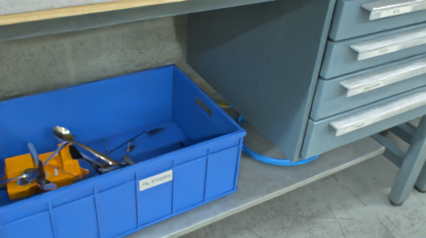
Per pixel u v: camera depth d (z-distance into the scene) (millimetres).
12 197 1115
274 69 981
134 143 1343
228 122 1130
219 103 1528
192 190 1104
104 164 1243
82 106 1248
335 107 945
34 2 459
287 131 995
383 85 941
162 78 1349
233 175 1164
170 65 1347
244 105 1134
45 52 1244
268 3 942
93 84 1229
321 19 814
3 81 1225
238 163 1138
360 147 1423
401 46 897
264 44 991
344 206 1456
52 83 1306
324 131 973
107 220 995
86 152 1292
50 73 1285
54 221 904
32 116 1180
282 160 1295
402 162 1387
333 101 929
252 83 1075
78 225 954
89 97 1244
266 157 1302
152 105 1385
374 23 858
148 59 1438
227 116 1134
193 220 1116
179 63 1513
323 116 939
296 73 917
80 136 1299
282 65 952
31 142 1221
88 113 1271
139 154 1301
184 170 1046
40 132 1219
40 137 1228
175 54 1484
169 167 1012
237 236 1320
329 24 817
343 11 792
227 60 1154
